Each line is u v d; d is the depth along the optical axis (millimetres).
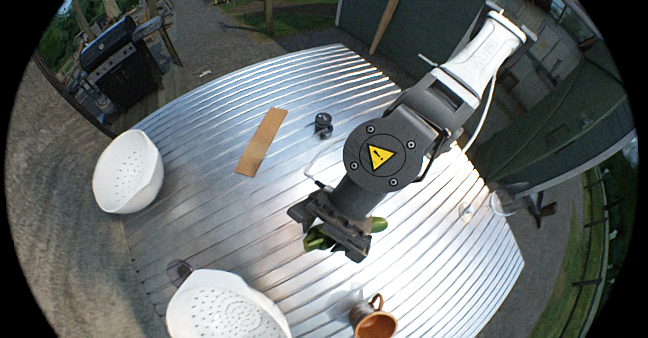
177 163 436
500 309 949
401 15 1470
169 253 349
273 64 622
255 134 486
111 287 179
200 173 433
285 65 623
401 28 1614
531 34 80
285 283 355
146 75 1293
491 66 126
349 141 130
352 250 180
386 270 383
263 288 345
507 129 1199
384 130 121
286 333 208
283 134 498
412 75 1976
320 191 283
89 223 209
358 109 558
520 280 1068
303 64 632
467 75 140
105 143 370
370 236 188
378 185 125
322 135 484
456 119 151
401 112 116
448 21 1109
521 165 734
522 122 969
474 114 1888
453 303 345
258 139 481
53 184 110
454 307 340
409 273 381
